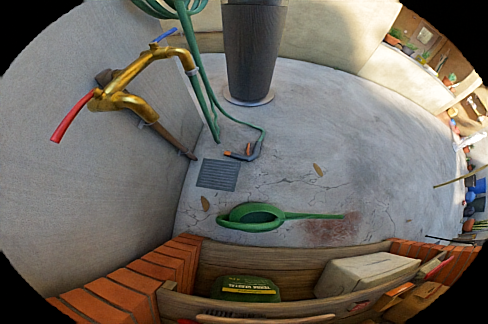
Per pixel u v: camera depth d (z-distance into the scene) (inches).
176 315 5.20
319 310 5.34
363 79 40.65
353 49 28.27
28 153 2.99
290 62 41.26
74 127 6.05
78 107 3.79
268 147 30.71
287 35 30.45
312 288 18.61
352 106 35.06
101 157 9.17
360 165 29.57
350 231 25.03
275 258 21.54
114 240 10.32
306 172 29.12
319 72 39.83
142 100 5.59
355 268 14.79
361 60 32.08
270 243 24.88
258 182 28.54
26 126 2.46
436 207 24.61
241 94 30.88
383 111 35.33
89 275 5.21
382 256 17.27
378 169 29.25
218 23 27.28
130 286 5.74
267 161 29.81
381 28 12.12
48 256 2.53
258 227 15.58
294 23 24.01
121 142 11.11
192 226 25.88
